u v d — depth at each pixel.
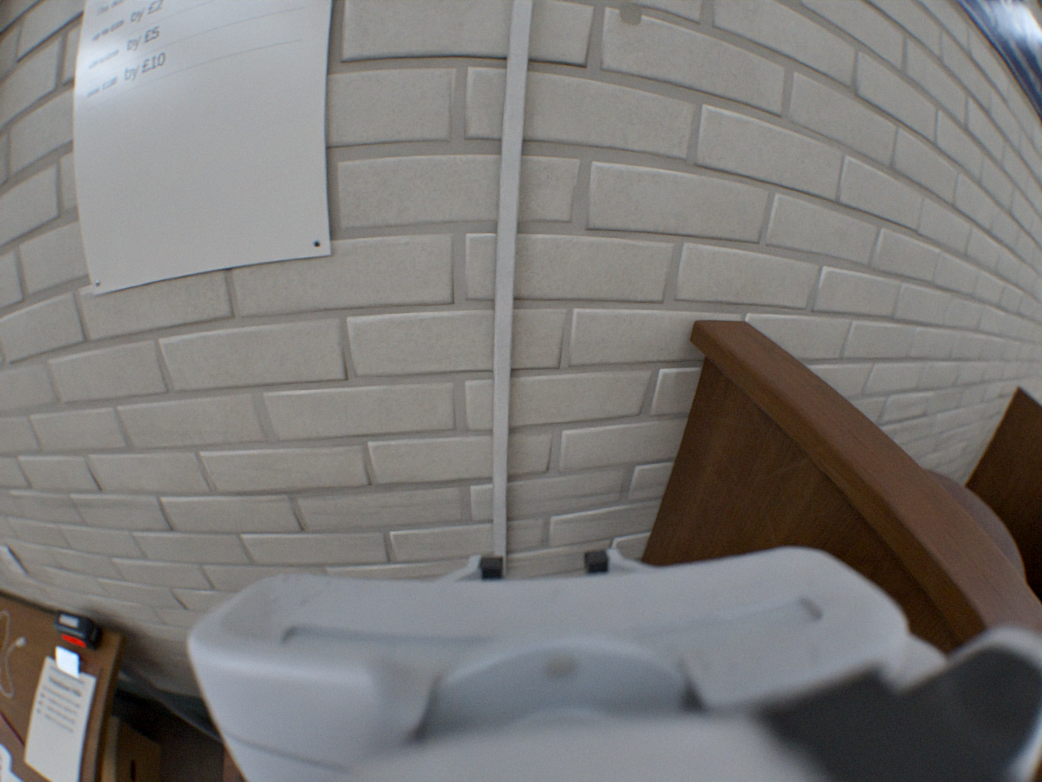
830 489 0.313
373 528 0.534
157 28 0.164
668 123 0.348
